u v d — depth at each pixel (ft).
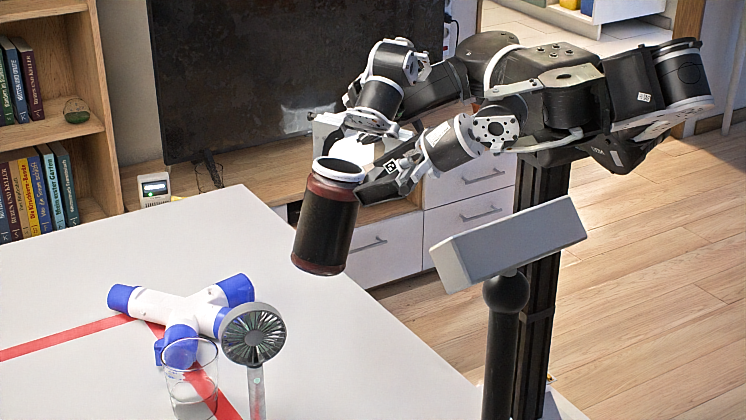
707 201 12.086
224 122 8.987
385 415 4.341
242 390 4.497
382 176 4.039
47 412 4.351
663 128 3.900
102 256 5.600
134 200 8.688
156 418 4.317
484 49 4.927
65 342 4.835
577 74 3.548
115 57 8.884
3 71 7.878
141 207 8.503
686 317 9.761
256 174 9.186
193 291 5.265
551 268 5.142
